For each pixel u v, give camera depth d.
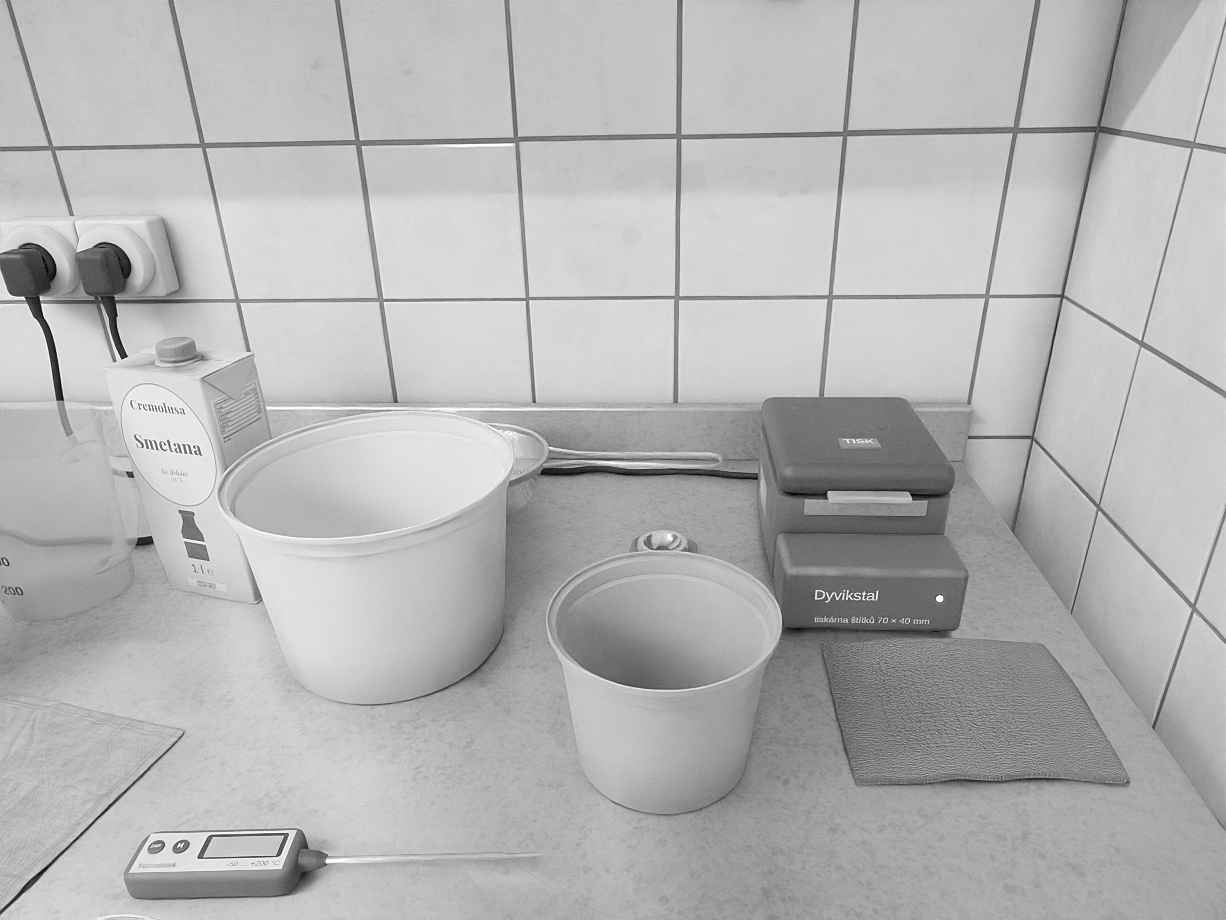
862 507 0.630
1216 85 0.583
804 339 0.844
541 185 0.794
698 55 0.738
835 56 0.732
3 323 0.888
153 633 0.640
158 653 0.618
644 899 0.429
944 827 0.464
